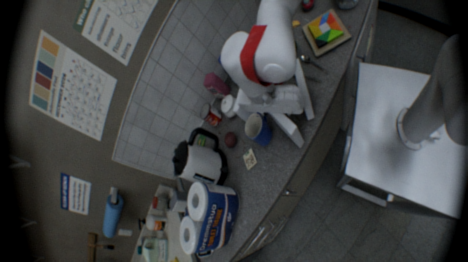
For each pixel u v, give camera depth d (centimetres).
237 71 24.9
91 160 53.1
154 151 76.0
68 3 25.5
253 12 77.3
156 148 76.1
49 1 19.7
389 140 30.6
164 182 89.8
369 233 69.3
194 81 75.0
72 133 42.7
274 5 21.1
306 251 96.8
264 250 120.3
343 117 87.1
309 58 51.4
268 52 19.2
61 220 45.8
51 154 36.3
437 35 48.0
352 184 89.4
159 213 95.2
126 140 62.9
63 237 48.1
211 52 73.8
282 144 50.6
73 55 33.9
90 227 62.0
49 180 37.3
